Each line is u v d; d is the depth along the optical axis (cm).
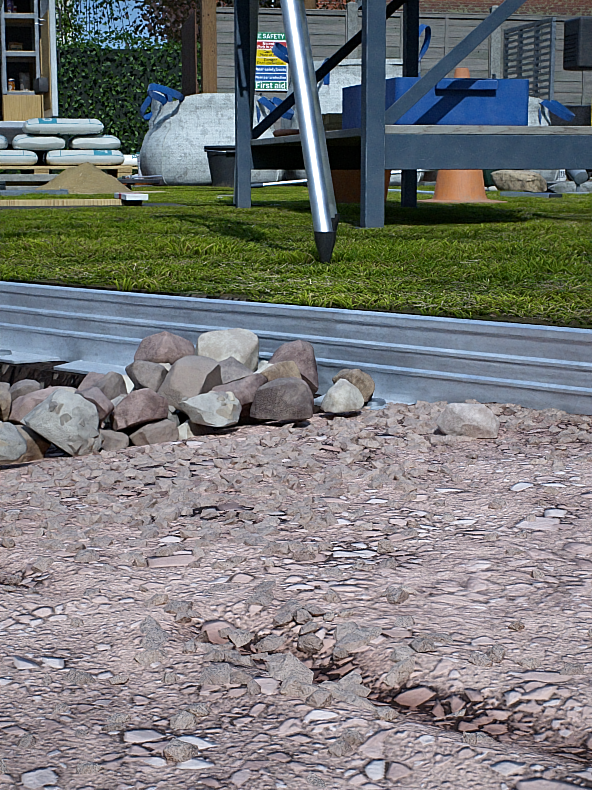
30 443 96.0
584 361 101.5
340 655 52.2
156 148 918.0
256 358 116.8
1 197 557.6
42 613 57.8
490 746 42.8
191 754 42.9
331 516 72.0
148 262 163.6
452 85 282.2
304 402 101.8
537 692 47.5
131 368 106.0
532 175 689.5
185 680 49.4
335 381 111.1
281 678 49.1
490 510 74.4
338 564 64.3
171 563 65.1
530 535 69.3
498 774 40.8
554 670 50.1
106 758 42.8
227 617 57.0
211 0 1421.8
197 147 911.6
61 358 139.5
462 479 82.8
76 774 41.7
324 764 42.3
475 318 112.5
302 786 40.7
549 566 63.8
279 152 408.1
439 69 272.3
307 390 102.4
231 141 916.8
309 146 171.1
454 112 284.9
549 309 115.1
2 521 74.5
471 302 119.3
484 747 42.5
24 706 47.3
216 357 115.1
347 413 108.3
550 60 1338.8
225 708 46.9
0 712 46.8
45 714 46.5
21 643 54.0
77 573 63.5
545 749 43.9
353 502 76.7
